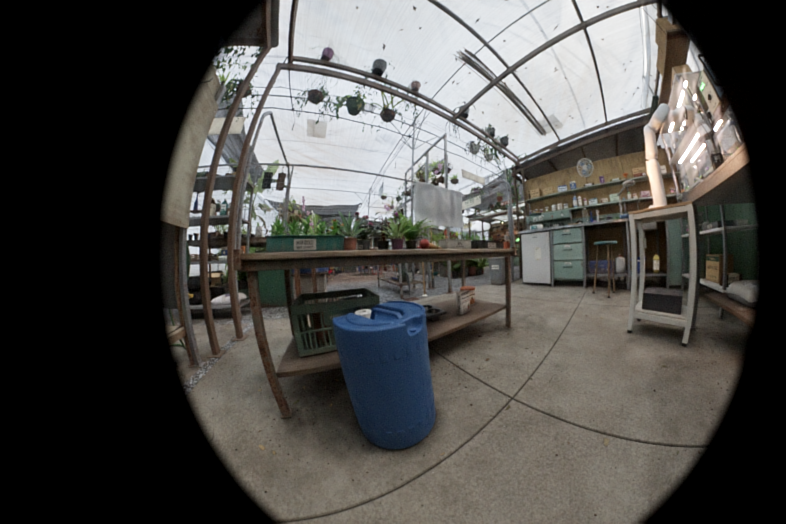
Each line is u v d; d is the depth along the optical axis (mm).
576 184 2620
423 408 381
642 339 599
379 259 591
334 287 3207
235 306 547
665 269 1455
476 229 12050
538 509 134
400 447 316
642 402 273
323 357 484
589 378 514
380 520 112
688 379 196
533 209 3365
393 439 312
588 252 2455
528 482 208
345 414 403
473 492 206
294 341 535
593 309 1261
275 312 1237
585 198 2420
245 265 262
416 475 248
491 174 6160
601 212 2311
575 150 2880
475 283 3463
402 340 354
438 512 155
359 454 271
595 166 2294
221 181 628
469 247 1021
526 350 863
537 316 1359
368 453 284
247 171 241
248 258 262
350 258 517
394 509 147
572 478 177
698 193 313
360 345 310
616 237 2131
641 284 806
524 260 2903
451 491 210
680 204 405
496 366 755
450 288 2633
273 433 189
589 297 1630
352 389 317
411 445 332
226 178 654
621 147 2424
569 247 2276
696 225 409
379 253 573
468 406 513
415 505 166
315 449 227
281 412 269
